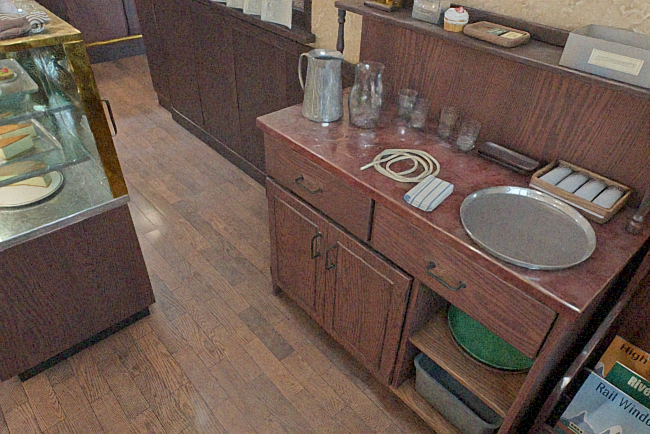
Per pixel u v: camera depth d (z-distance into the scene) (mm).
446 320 1450
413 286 1268
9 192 1520
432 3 1276
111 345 1801
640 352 1308
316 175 1383
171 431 1540
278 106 2262
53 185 1560
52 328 1607
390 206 1177
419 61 1494
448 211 1130
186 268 2148
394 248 1239
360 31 1678
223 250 2255
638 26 1054
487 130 1405
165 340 1826
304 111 1517
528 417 1474
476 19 1294
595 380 1250
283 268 1816
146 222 2410
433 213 1122
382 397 1659
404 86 1581
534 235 1060
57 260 1496
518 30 1192
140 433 1533
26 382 1670
